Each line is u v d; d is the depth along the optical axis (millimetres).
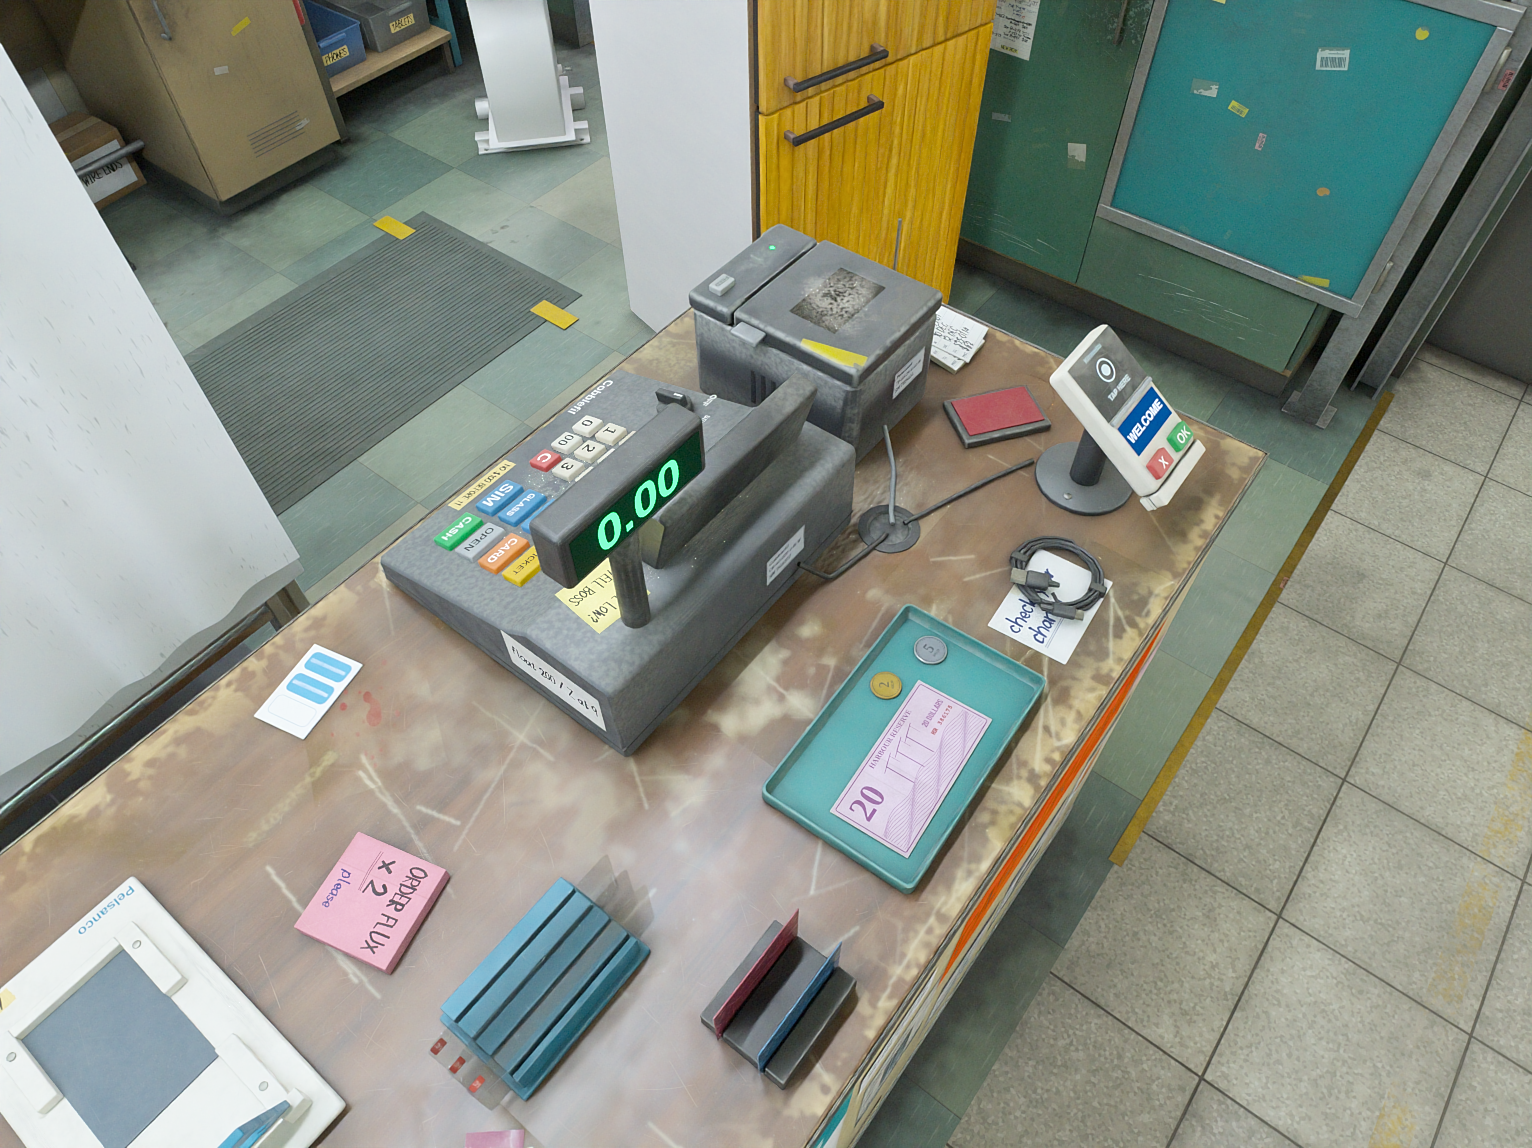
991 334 1082
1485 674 1895
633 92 2002
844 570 890
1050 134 2245
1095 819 1731
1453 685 1882
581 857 740
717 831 751
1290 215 2009
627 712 742
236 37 2540
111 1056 648
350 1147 627
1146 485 859
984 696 814
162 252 2717
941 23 1823
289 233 2761
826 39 1680
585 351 2458
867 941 702
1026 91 2214
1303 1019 1533
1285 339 2209
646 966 693
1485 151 1981
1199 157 2048
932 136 2005
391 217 2800
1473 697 1866
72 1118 628
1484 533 2099
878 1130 1450
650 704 767
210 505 904
